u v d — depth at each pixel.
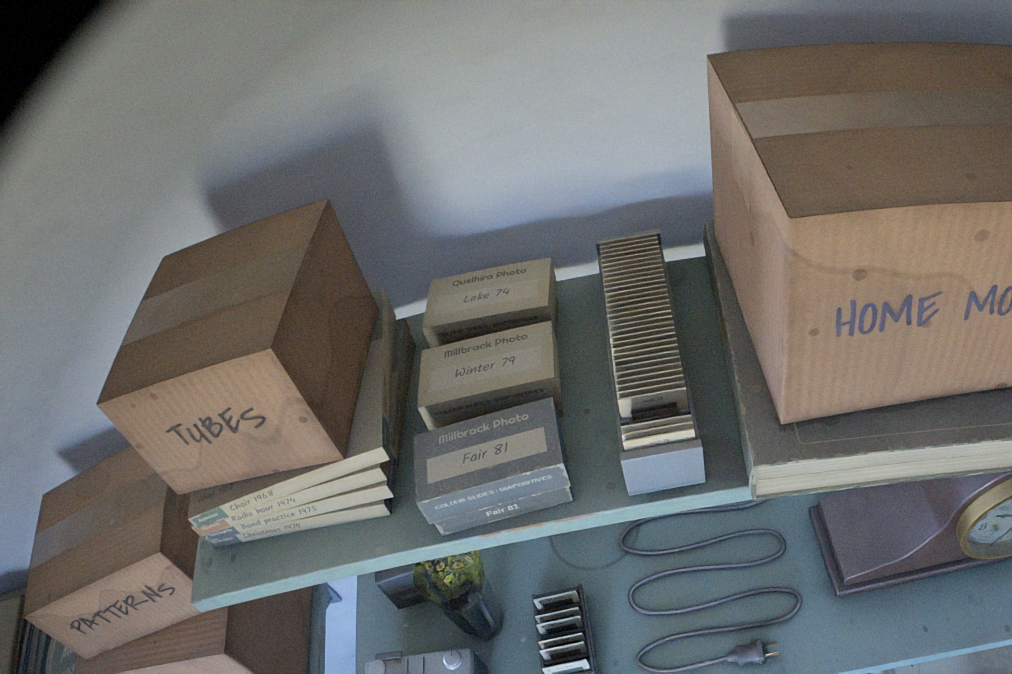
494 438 0.560
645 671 0.928
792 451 0.561
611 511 0.596
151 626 0.732
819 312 0.470
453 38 0.466
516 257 0.699
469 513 0.575
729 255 0.602
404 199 0.599
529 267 0.634
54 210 0.434
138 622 0.715
